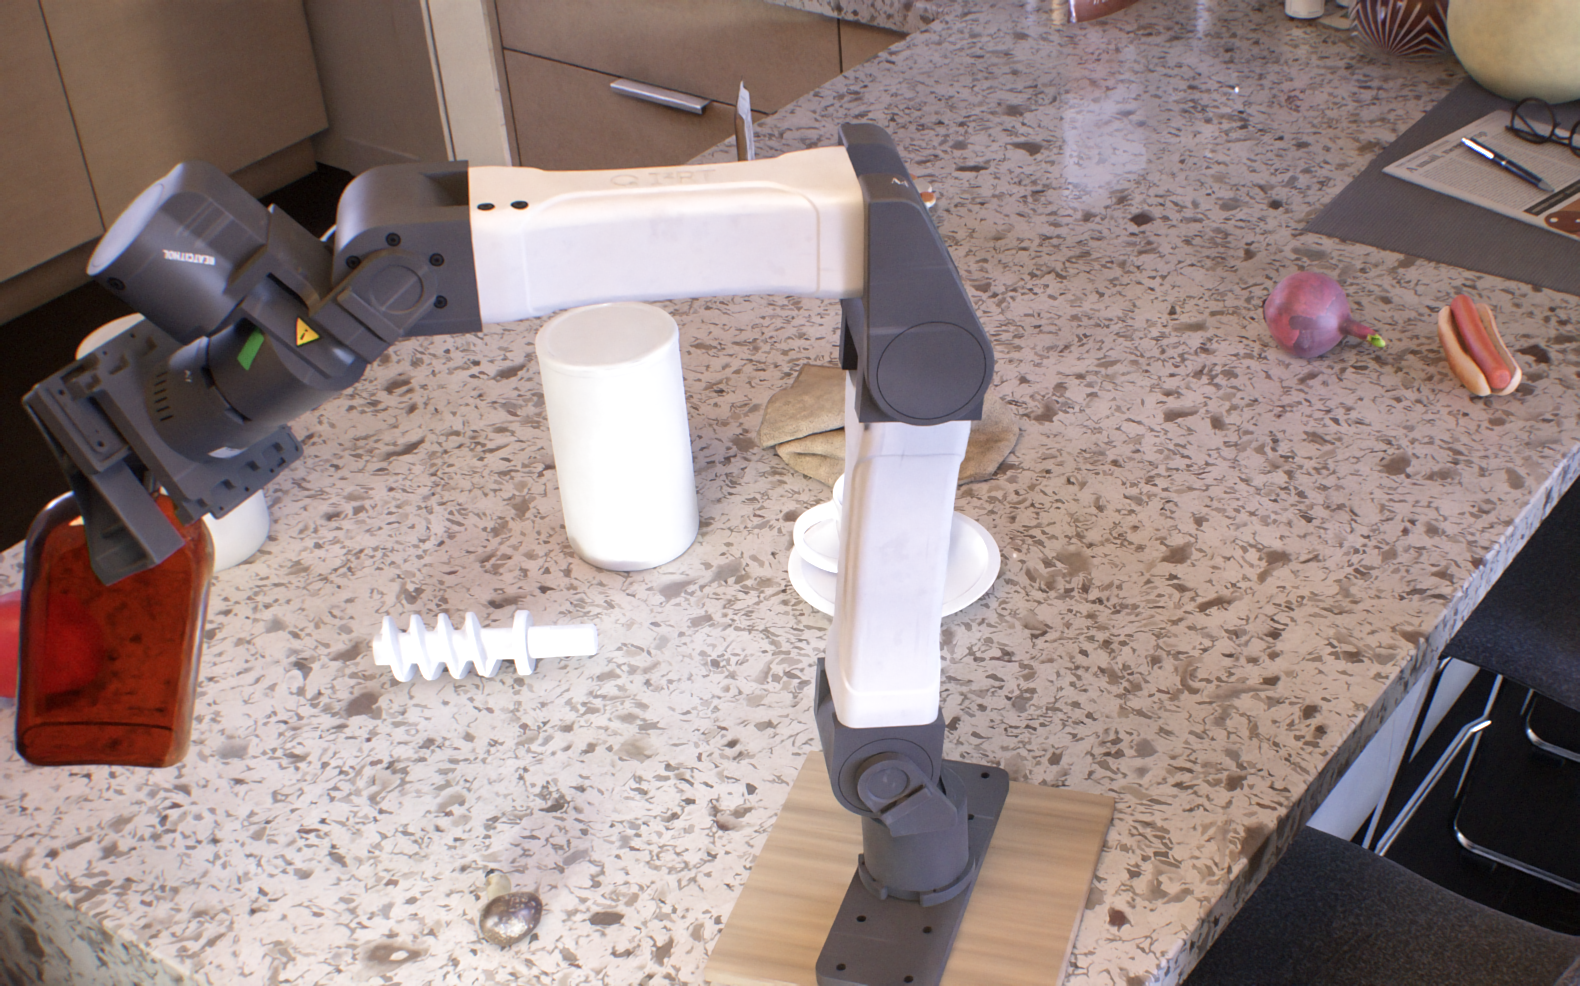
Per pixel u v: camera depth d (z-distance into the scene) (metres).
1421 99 2.209
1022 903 1.244
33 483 3.405
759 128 2.206
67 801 1.366
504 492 1.650
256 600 1.543
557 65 2.938
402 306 0.944
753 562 1.559
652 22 2.790
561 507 1.629
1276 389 1.736
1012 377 1.767
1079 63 2.320
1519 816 2.638
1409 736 2.002
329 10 4.125
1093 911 1.252
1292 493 1.609
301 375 0.960
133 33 3.812
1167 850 1.293
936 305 0.988
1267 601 1.498
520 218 0.942
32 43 3.649
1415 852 2.592
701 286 0.983
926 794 1.166
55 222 3.802
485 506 1.634
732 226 0.968
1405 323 1.819
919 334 0.995
